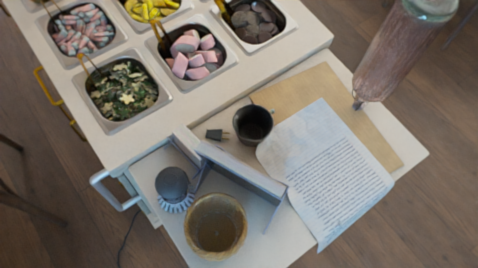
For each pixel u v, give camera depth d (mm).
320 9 2016
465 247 1520
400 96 1809
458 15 2044
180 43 866
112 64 871
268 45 904
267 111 777
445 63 1904
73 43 870
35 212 1279
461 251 1513
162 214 741
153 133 793
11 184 1539
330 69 901
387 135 839
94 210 1511
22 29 889
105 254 1443
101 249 1450
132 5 940
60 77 839
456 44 1959
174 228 730
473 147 1712
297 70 900
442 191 1616
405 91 1822
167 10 931
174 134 755
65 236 1464
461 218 1570
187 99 832
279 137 818
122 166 771
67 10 924
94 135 785
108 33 905
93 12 919
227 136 818
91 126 793
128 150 774
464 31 1998
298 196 767
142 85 877
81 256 1436
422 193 1608
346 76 900
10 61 1786
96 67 833
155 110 815
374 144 823
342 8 2026
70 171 1574
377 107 868
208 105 828
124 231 1482
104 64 856
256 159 799
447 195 1610
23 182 1545
